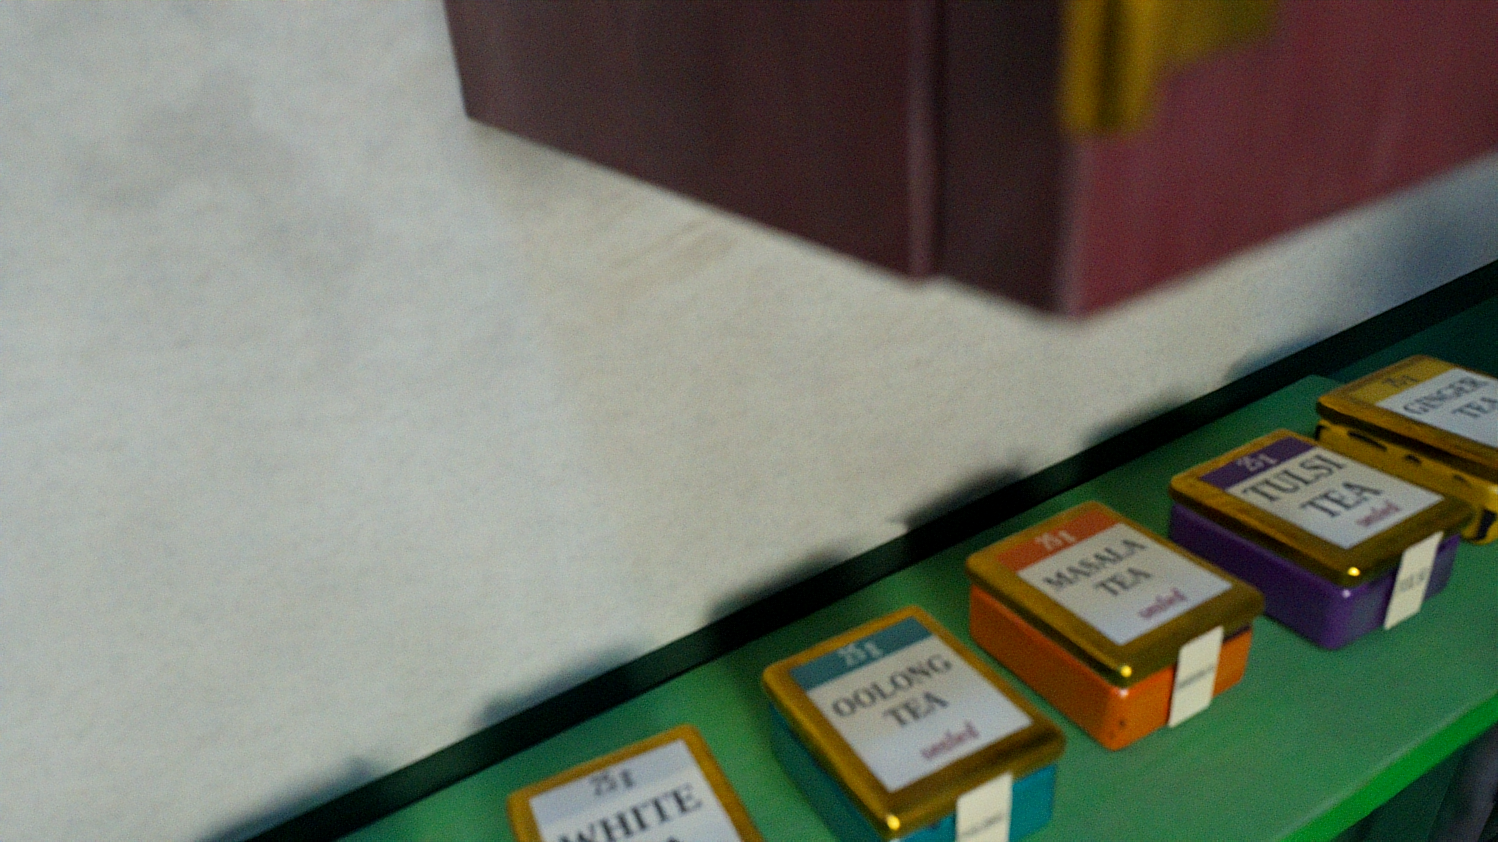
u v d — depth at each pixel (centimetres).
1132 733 25.7
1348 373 42.6
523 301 24.7
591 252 25.0
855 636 27.0
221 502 23.2
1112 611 26.2
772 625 32.8
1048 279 8.0
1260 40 7.7
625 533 28.7
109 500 22.1
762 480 30.3
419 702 27.7
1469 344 46.3
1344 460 30.2
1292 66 7.9
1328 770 24.7
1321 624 27.6
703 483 29.3
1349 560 26.5
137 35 19.1
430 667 27.5
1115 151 7.4
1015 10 7.4
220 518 23.3
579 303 25.4
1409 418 31.6
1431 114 9.0
